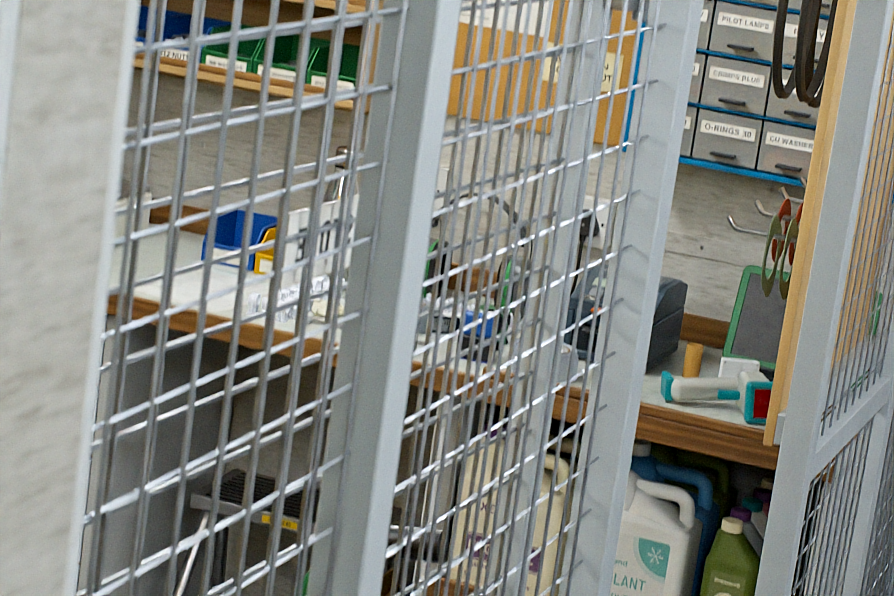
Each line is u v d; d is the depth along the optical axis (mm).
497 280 4437
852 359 3469
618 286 2246
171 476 1403
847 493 3656
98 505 1316
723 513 4268
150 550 4618
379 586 1713
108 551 4450
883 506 4036
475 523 1953
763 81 4200
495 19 2015
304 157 4710
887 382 3703
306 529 1612
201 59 4565
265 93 1409
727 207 4434
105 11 952
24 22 896
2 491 953
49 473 986
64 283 965
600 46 2012
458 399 4140
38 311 950
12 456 955
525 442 2036
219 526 1483
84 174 963
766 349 4282
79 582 4406
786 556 3217
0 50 886
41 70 915
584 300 4207
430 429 4710
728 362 4183
